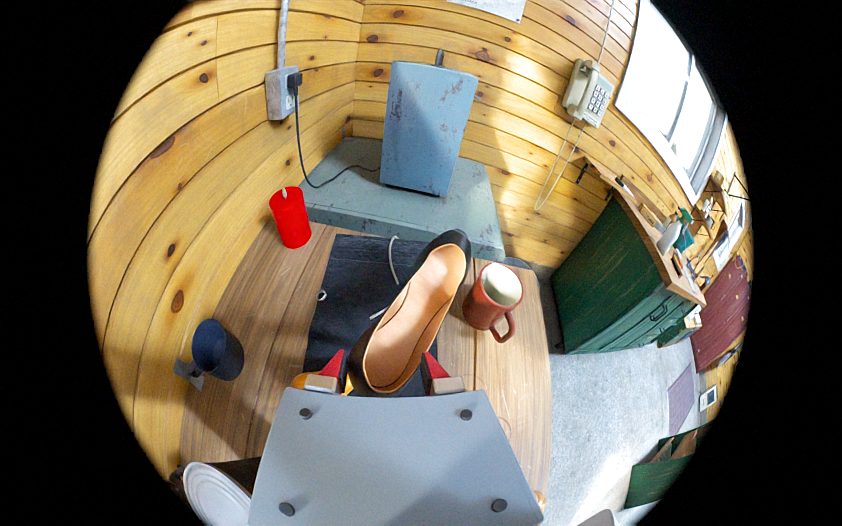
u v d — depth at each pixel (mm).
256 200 381
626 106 476
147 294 106
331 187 562
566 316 1118
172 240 161
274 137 377
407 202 571
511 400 290
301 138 494
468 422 80
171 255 161
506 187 977
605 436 711
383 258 425
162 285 141
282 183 472
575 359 1108
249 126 282
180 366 154
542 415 272
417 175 548
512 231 1169
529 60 530
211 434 135
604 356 1130
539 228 1120
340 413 78
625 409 818
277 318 308
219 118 196
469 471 55
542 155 817
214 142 207
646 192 737
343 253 415
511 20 421
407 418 82
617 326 757
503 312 307
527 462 215
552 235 1138
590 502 368
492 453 63
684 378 840
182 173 157
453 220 558
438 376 121
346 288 370
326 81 494
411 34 532
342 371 119
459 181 692
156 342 111
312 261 394
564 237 1130
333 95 574
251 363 247
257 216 398
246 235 369
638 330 810
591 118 580
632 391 910
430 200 594
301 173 556
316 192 540
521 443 240
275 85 270
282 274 362
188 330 198
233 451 138
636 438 606
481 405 90
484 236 542
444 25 491
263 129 328
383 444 67
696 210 550
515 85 624
